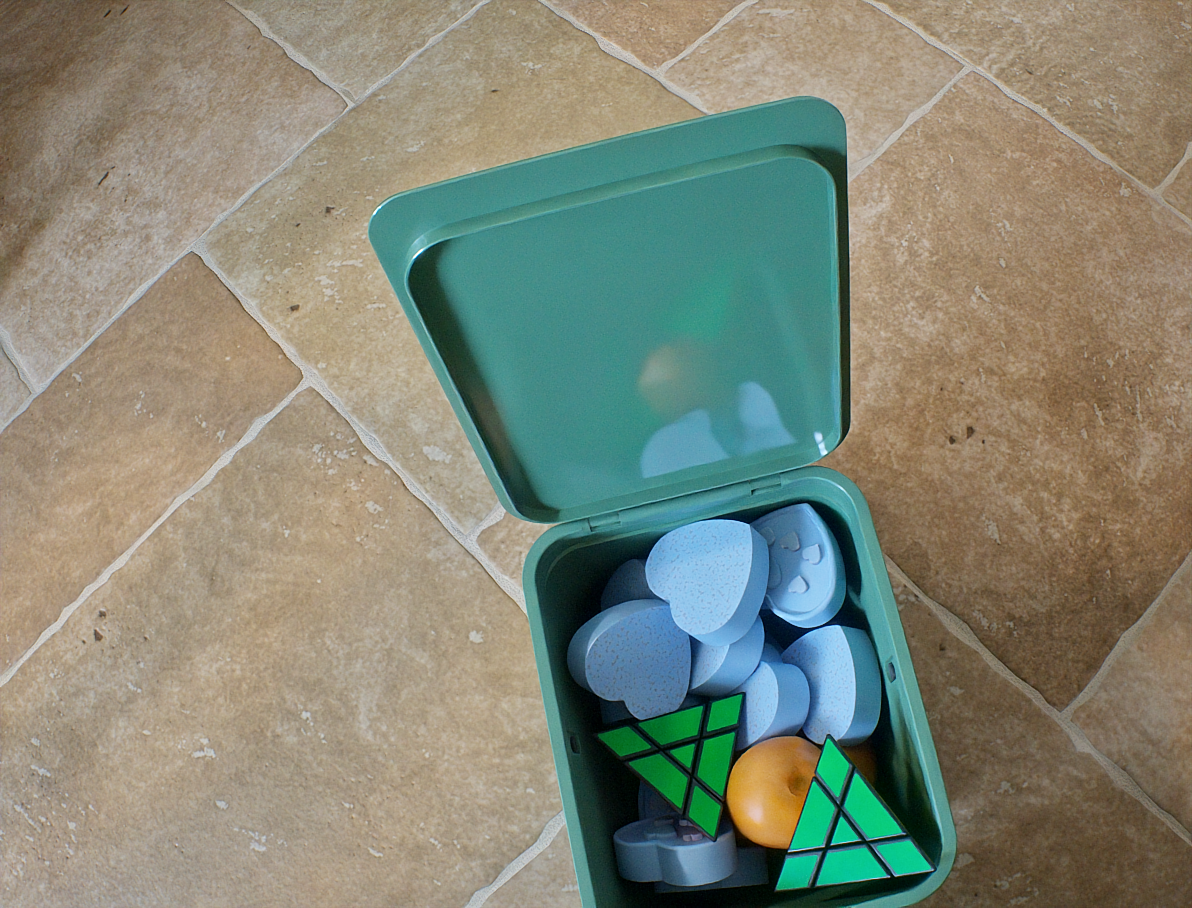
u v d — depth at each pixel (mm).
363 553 819
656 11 979
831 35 942
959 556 755
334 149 970
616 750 603
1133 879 653
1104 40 905
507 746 750
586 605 721
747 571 594
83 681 811
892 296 837
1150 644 711
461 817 736
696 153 411
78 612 834
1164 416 770
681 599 610
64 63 1085
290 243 936
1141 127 866
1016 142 875
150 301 937
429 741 759
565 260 447
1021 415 787
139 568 841
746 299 484
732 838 587
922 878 531
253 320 912
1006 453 778
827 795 548
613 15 984
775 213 443
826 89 920
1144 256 820
